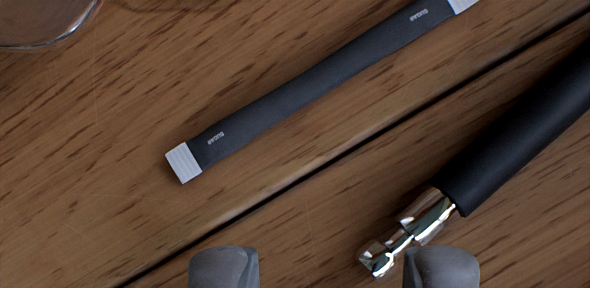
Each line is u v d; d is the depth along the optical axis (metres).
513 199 0.249
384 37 0.254
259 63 0.268
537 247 0.246
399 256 0.246
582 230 0.244
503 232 0.249
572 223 0.245
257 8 0.270
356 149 0.262
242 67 0.269
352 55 0.255
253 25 0.270
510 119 0.238
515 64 0.252
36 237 0.279
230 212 0.266
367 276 0.256
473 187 0.237
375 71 0.261
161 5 0.277
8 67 0.286
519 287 0.246
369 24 0.262
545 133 0.236
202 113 0.271
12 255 0.280
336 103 0.262
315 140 0.262
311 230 0.260
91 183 0.276
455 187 0.237
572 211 0.245
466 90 0.255
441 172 0.243
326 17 0.265
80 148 0.278
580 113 0.238
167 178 0.271
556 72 0.237
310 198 0.261
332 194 0.260
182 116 0.272
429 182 0.254
